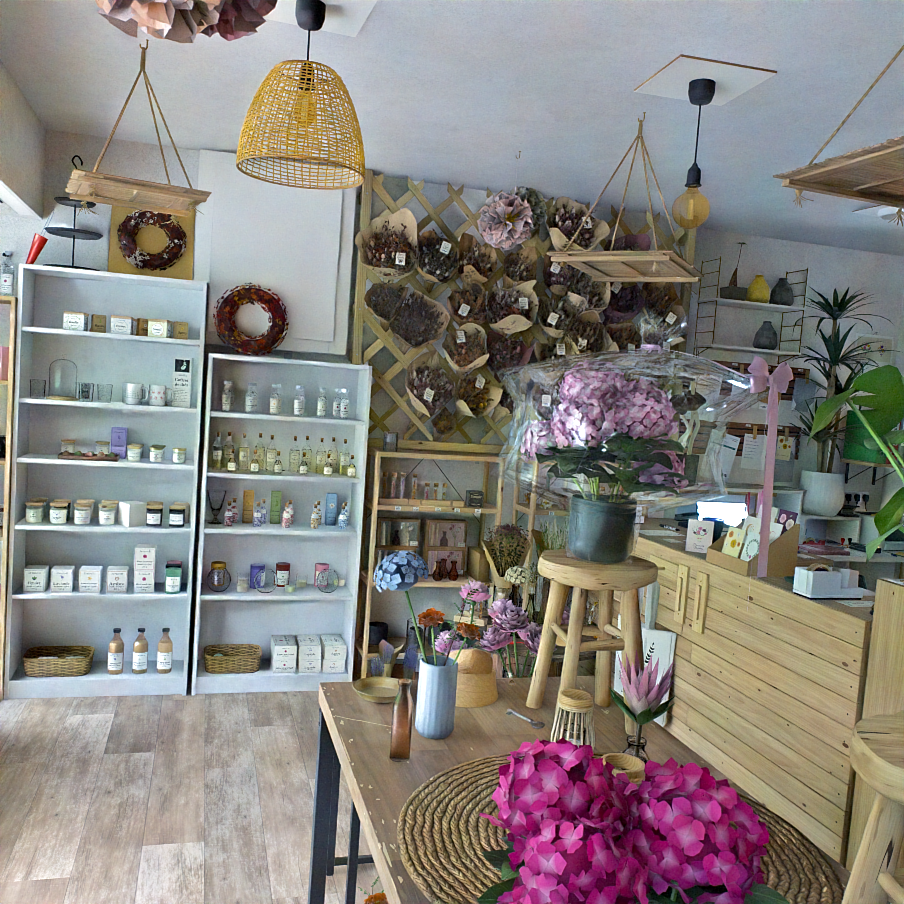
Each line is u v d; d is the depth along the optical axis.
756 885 0.951
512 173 4.230
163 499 4.314
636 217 4.877
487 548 4.274
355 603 4.345
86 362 4.162
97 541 4.248
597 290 4.562
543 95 3.113
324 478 4.253
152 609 4.347
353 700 2.164
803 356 5.465
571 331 4.487
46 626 4.219
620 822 0.985
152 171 4.173
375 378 4.415
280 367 4.412
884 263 5.567
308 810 3.128
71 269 3.858
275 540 4.483
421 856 1.449
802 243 5.390
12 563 3.899
